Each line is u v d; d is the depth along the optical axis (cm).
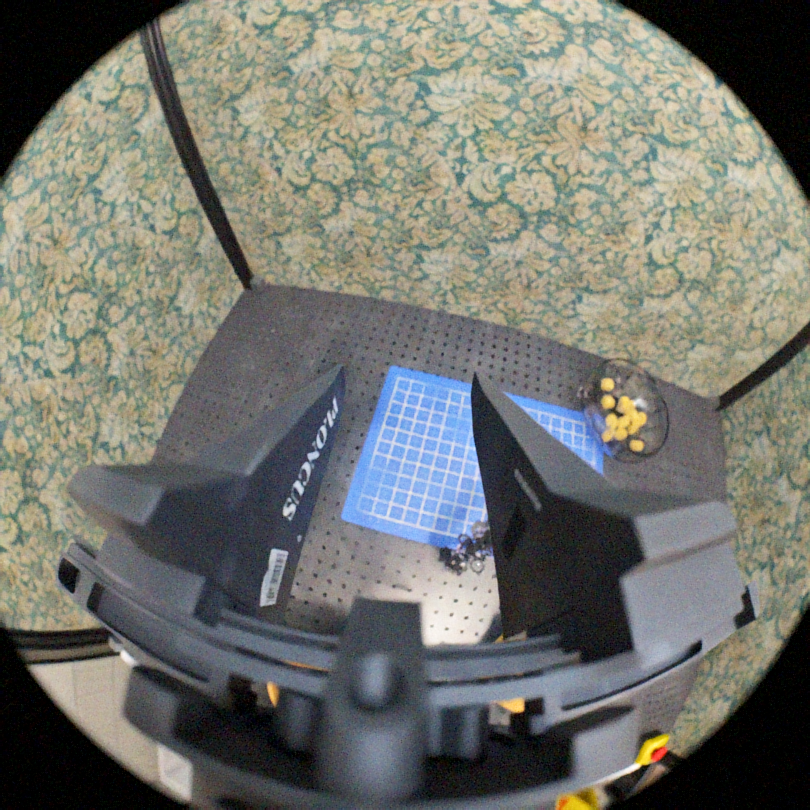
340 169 39.2
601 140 23.0
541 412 54.2
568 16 8.6
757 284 24.0
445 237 47.5
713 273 29.4
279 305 67.4
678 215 25.8
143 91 17.2
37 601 16.4
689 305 37.6
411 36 17.4
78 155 14.7
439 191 39.6
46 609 17.8
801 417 22.0
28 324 18.8
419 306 65.8
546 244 42.0
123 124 18.7
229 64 20.0
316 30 16.6
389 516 47.1
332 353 60.9
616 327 51.1
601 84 15.8
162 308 46.7
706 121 10.7
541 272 47.4
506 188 35.7
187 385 58.9
